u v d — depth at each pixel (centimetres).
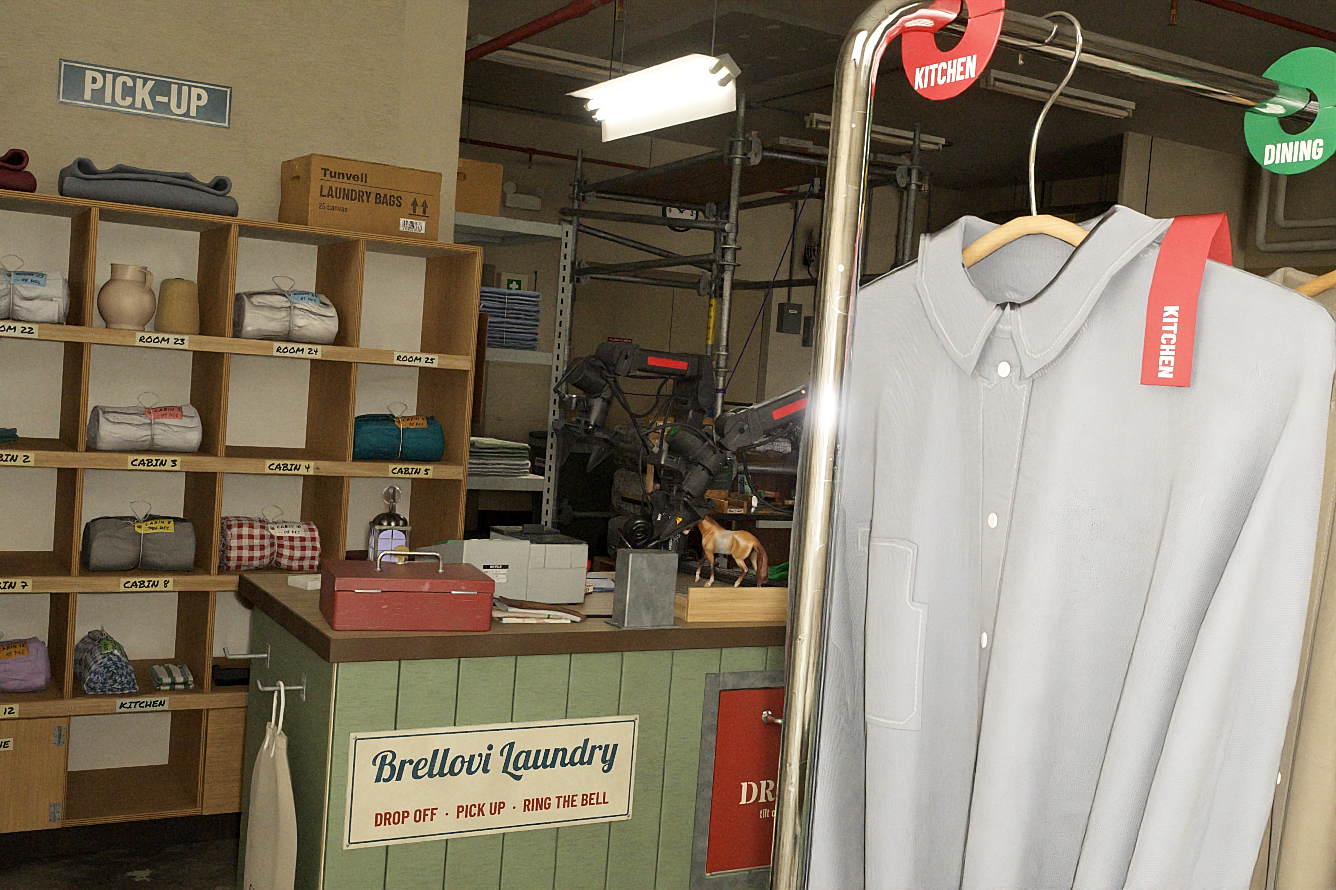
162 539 362.1
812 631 83.5
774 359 1224.2
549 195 1105.1
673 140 1154.5
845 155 82.2
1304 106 101.8
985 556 92.2
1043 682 86.5
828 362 82.8
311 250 411.8
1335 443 106.0
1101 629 85.9
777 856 84.6
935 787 96.0
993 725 87.8
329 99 412.6
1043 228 89.6
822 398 82.9
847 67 82.1
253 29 400.2
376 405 425.4
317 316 377.3
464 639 215.7
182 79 391.3
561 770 228.4
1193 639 77.6
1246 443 75.9
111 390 387.4
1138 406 82.6
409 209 387.9
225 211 362.7
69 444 360.6
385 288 423.9
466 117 1065.7
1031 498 87.0
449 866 220.5
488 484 462.0
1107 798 79.9
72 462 343.6
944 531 95.6
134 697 355.4
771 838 251.3
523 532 255.6
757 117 1025.8
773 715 249.3
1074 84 843.0
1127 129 966.3
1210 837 77.8
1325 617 104.5
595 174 1123.7
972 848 88.7
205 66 394.5
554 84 961.9
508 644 219.5
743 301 1202.3
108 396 387.1
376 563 219.6
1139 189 981.9
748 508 662.0
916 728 95.4
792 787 84.0
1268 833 114.2
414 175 388.0
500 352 460.3
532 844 227.6
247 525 375.3
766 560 273.0
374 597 213.3
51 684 361.5
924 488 95.8
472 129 1068.9
